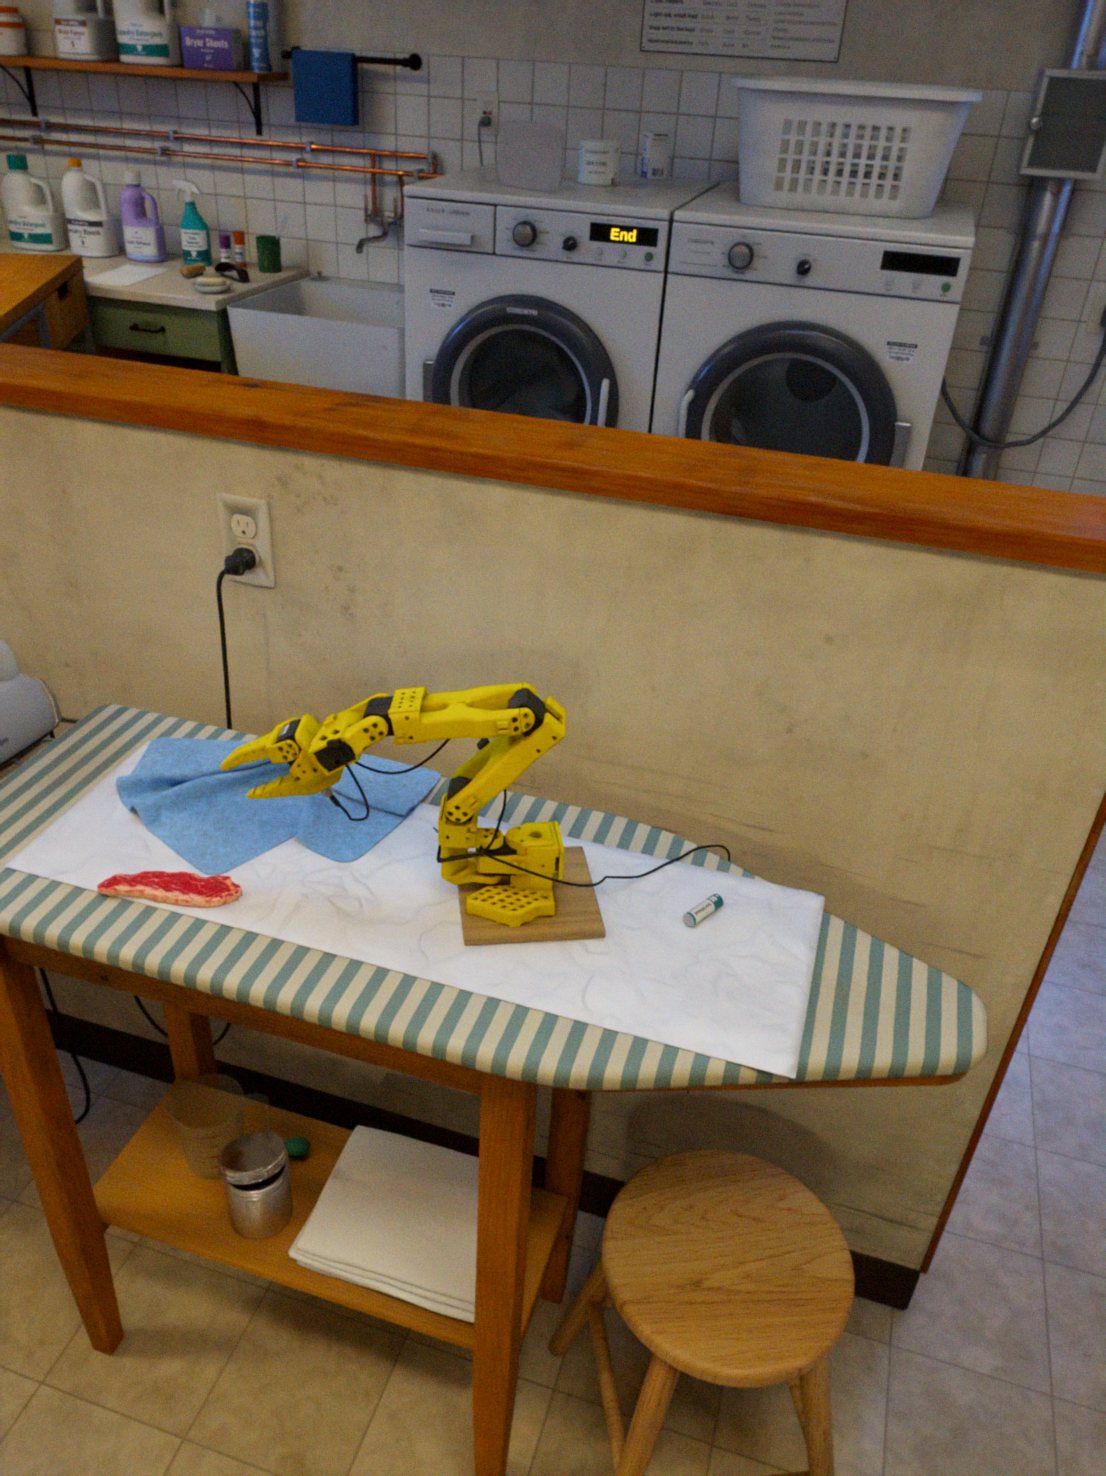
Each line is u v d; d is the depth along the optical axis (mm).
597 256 2784
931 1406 1626
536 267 2846
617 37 3235
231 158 3699
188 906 1137
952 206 2984
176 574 1461
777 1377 1209
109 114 3804
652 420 3001
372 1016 1028
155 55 3525
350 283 3771
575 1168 1542
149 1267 1752
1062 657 1163
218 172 3790
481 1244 1196
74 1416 1563
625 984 1072
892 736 1266
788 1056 1005
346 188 3687
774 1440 1577
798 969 1099
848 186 2977
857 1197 1657
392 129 3550
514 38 3317
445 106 3469
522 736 1041
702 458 1241
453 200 2829
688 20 3159
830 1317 1259
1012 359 3242
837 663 1242
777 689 1281
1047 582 1129
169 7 3486
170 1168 1583
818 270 2649
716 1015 1043
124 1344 1650
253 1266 1466
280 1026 1135
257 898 1152
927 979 1100
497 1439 1402
